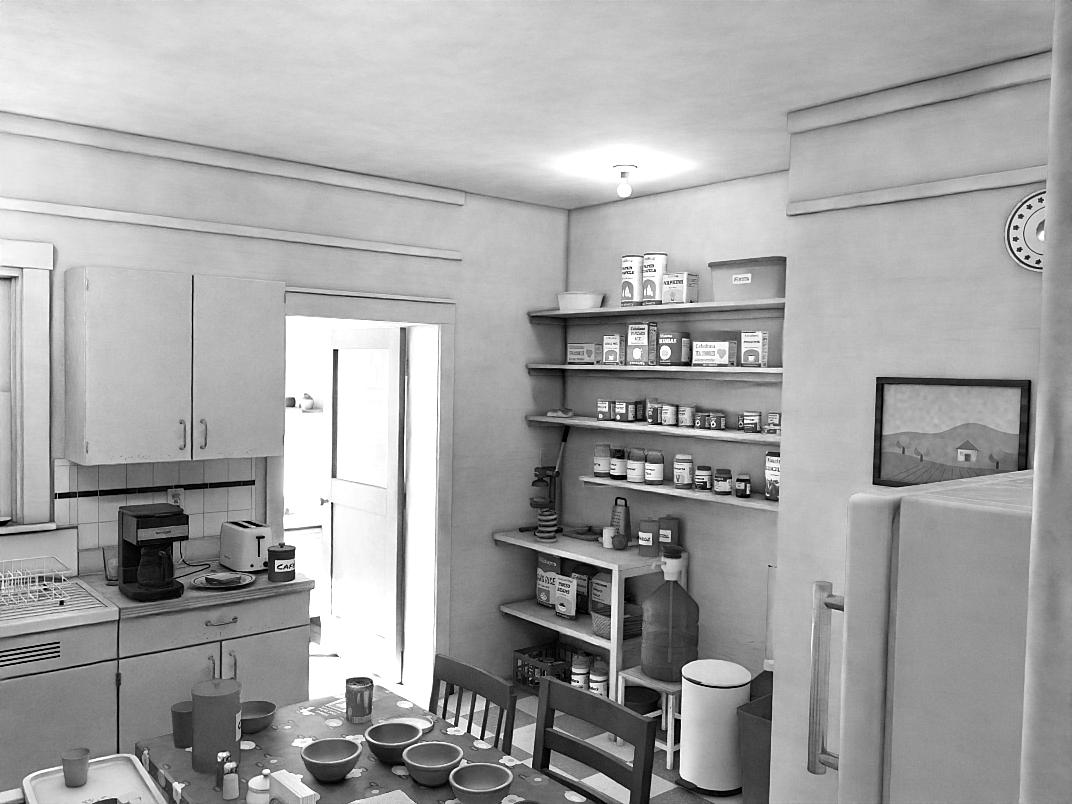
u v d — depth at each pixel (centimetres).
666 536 464.1
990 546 88.4
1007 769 87.4
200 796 216.4
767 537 430.8
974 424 279.1
